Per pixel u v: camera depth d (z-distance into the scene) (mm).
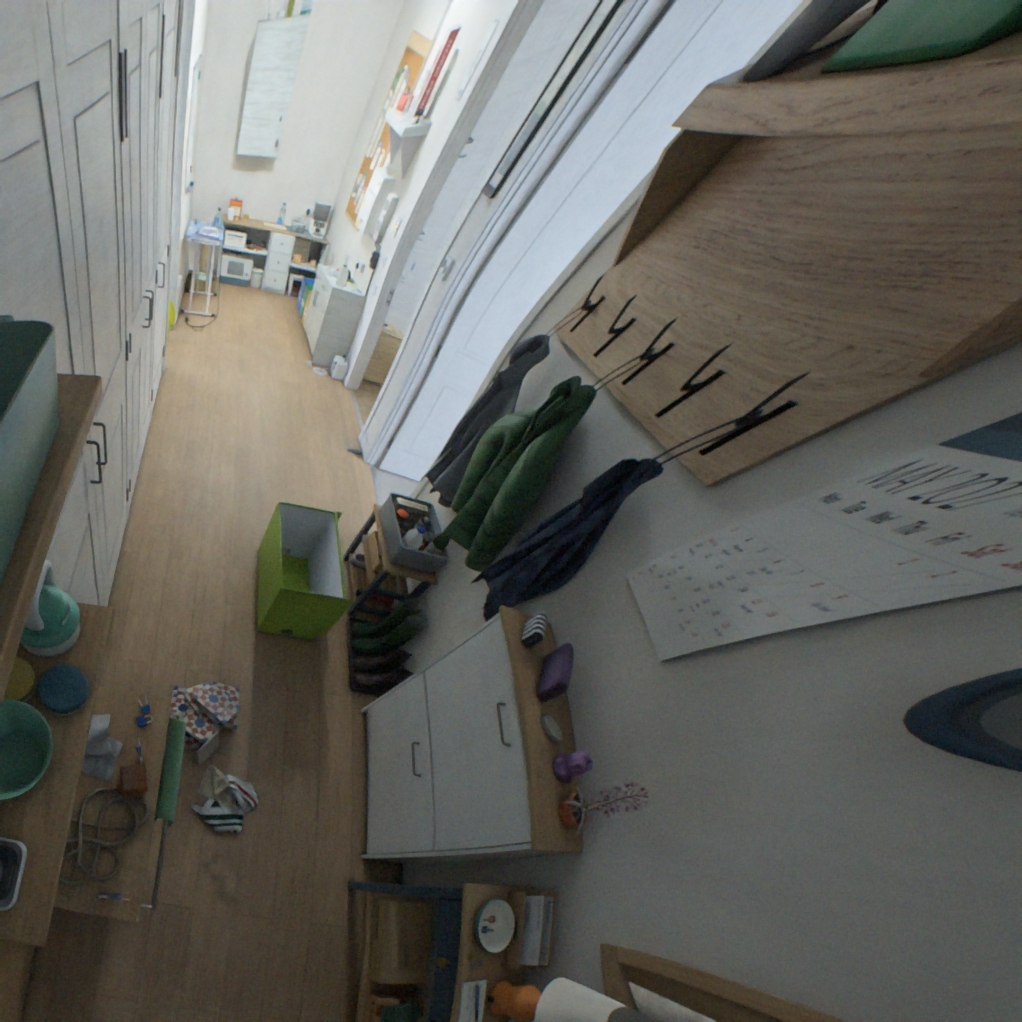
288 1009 1627
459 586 1680
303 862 1843
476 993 931
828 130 603
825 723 520
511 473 1071
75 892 962
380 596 2201
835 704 519
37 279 610
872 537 530
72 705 666
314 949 1712
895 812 489
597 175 1172
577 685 986
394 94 2189
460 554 1676
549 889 970
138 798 1027
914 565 510
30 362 288
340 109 2622
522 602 1272
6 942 1230
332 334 2953
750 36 1084
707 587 615
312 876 1821
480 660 1243
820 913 509
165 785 1071
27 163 438
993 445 512
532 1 1437
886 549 522
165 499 2587
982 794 470
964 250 569
